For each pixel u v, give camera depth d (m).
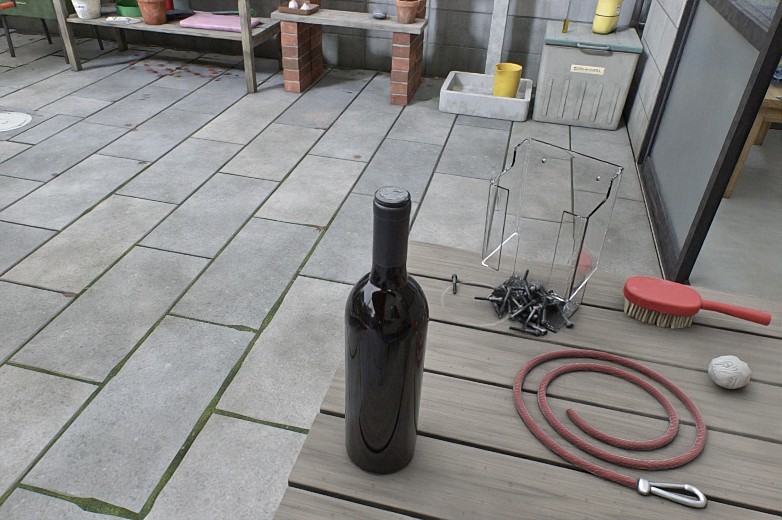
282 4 3.200
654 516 0.560
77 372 1.535
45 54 3.791
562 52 2.907
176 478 1.291
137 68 3.624
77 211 2.200
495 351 0.739
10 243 2.013
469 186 2.491
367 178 2.517
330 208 2.293
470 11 3.453
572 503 0.568
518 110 3.090
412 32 3.019
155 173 2.479
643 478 0.586
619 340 0.765
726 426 0.654
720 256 2.111
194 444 1.366
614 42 2.855
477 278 0.867
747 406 0.679
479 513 0.556
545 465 0.603
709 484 0.591
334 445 0.613
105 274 1.888
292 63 3.277
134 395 1.478
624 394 0.688
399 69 3.149
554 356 0.728
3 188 2.324
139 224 2.144
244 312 1.758
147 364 1.567
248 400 1.479
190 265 1.945
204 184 2.415
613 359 0.727
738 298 0.850
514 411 0.660
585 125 3.086
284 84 3.359
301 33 3.235
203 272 1.922
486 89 3.420
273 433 1.399
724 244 2.180
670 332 0.782
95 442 1.358
